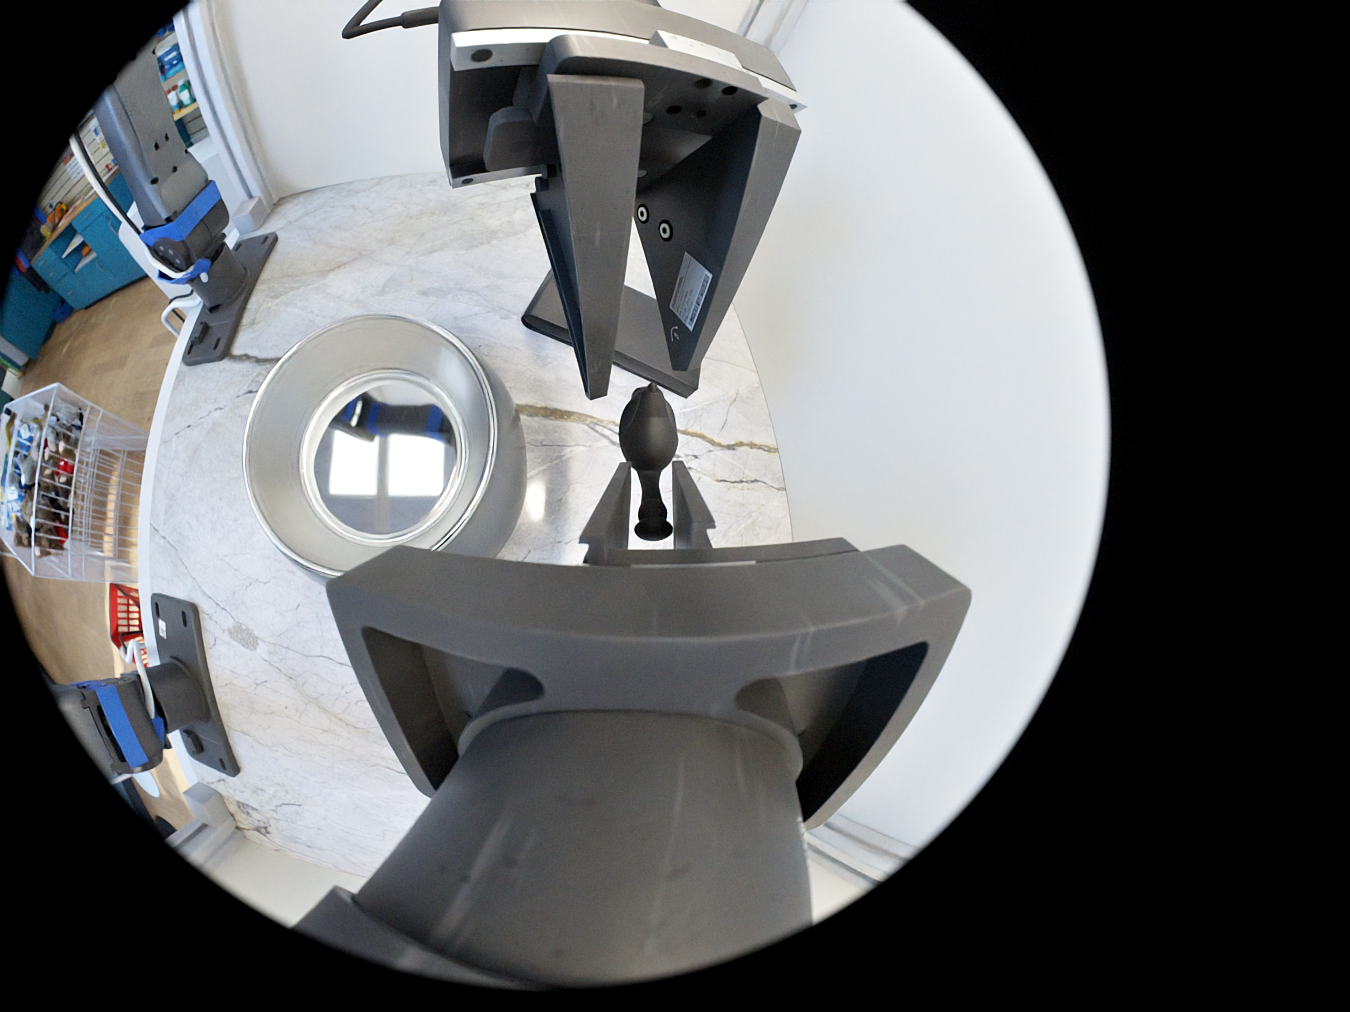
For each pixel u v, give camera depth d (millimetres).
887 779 73
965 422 107
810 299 243
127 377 938
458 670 56
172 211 117
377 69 199
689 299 107
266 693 161
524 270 323
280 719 156
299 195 327
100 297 913
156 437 204
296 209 317
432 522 218
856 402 207
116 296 1033
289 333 263
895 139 96
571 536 250
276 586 197
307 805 123
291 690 169
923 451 143
